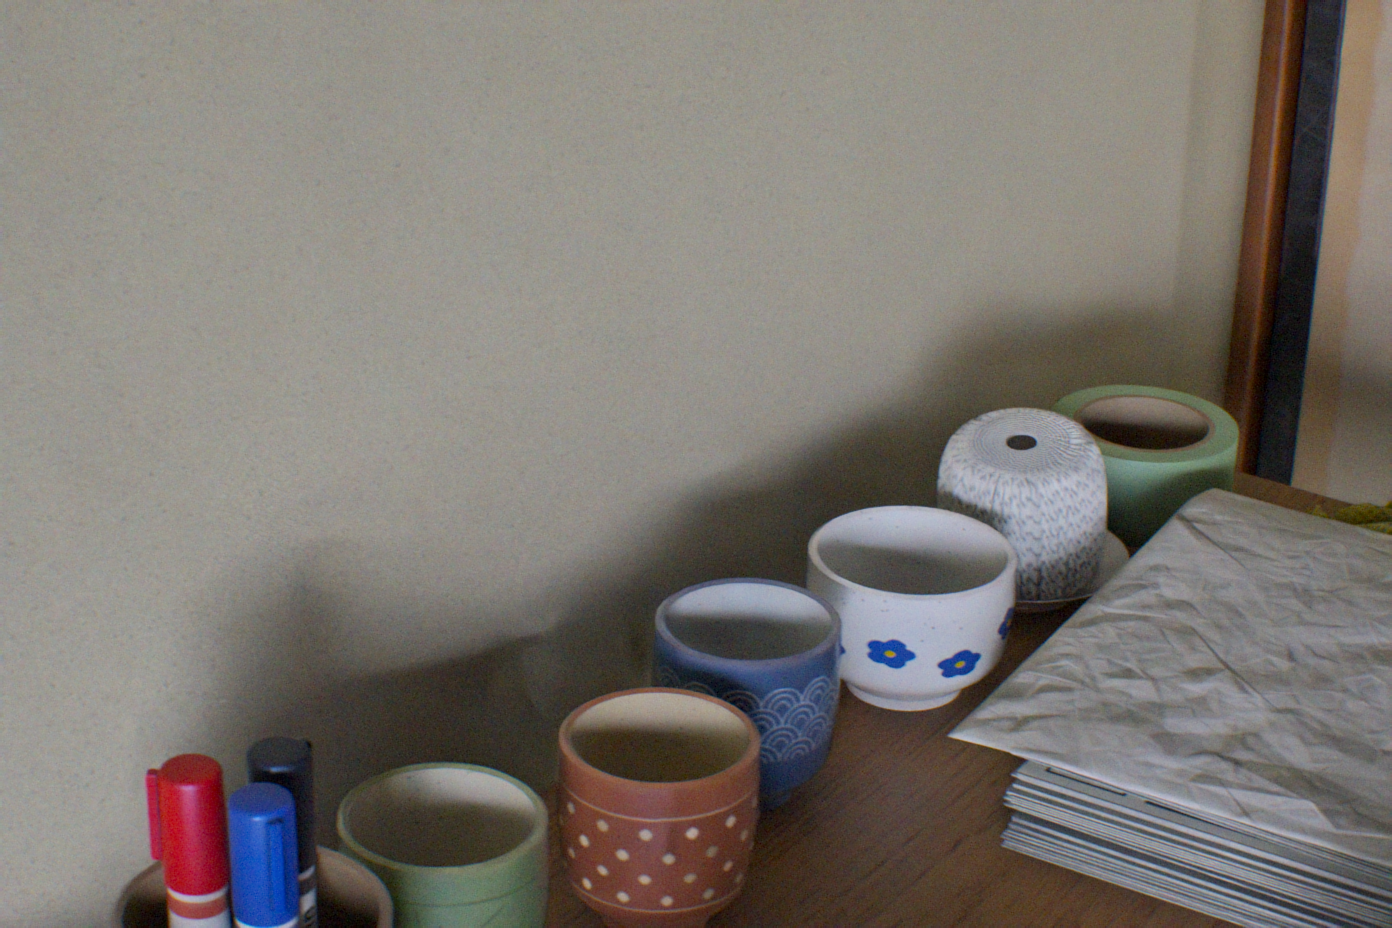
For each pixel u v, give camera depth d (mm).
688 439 1236
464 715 1143
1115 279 1586
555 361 1132
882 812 1107
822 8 1237
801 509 1340
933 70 1339
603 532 1196
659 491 1226
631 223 1153
